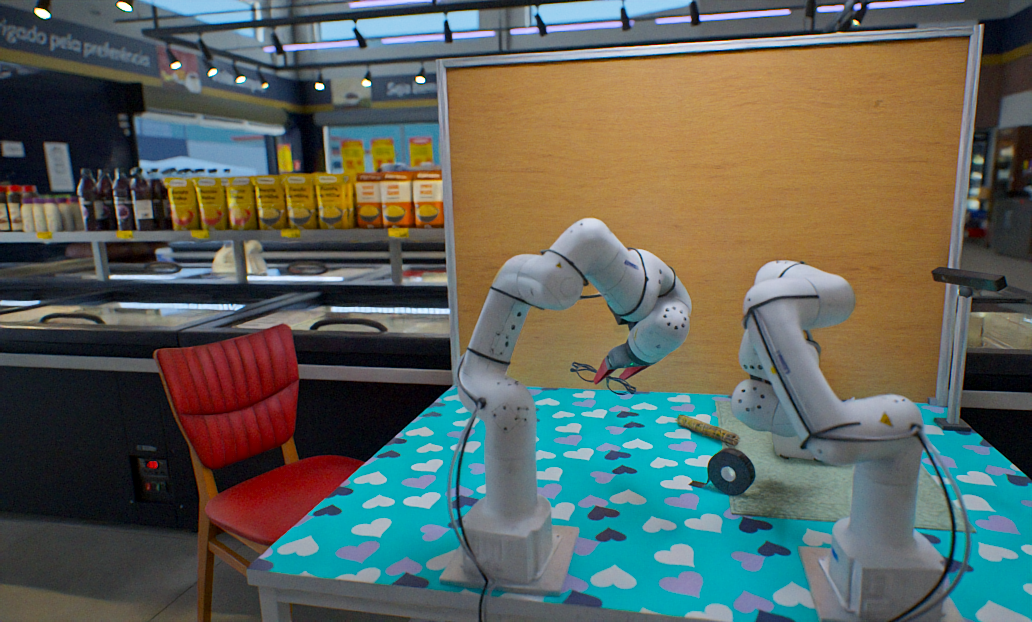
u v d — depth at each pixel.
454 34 12.853
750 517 1.160
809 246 1.702
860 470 0.899
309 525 1.167
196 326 2.370
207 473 1.879
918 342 1.694
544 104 1.769
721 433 1.476
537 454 1.451
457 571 0.998
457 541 1.103
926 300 1.670
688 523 1.144
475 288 1.910
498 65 1.774
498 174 1.832
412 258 5.890
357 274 3.703
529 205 1.831
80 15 10.840
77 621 2.029
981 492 1.231
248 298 3.164
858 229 1.671
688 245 1.764
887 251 1.667
